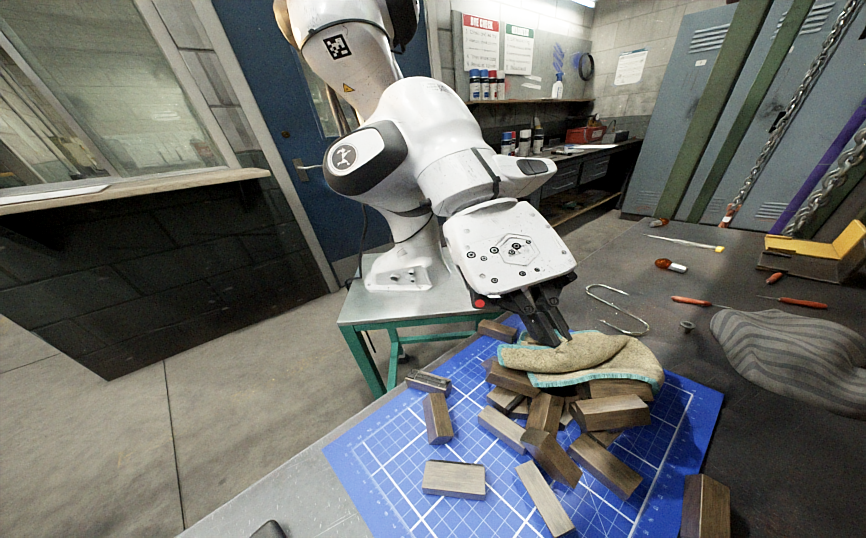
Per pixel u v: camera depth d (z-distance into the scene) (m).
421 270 0.684
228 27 1.100
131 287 1.233
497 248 0.253
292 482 0.232
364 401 1.129
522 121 2.463
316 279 1.800
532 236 0.262
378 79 0.367
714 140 2.053
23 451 1.037
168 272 1.295
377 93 0.383
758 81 0.866
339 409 1.105
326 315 1.678
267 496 0.225
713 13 1.770
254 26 1.146
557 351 0.248
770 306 0.389
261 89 1.241
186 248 1.302
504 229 0.259
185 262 1.321
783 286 0.428
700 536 0.172
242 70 1.179
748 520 0.192
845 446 0.228
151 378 1.319
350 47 0.328
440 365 0.334
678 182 0.659
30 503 0.881
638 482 0.203
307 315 1.691
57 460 0.998
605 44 2.536
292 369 1.310
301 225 1.582
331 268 1.838
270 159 1.357
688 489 0.201
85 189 0.976
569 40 2.354
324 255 1.764
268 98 1.270
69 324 1.155
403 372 1.249
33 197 0.885
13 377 1.388
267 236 1.505
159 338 1.377
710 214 2.284
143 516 0.830
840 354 0.271
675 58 1.979
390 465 0.236
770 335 0.297
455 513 0.204
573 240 2.423
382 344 1.420
